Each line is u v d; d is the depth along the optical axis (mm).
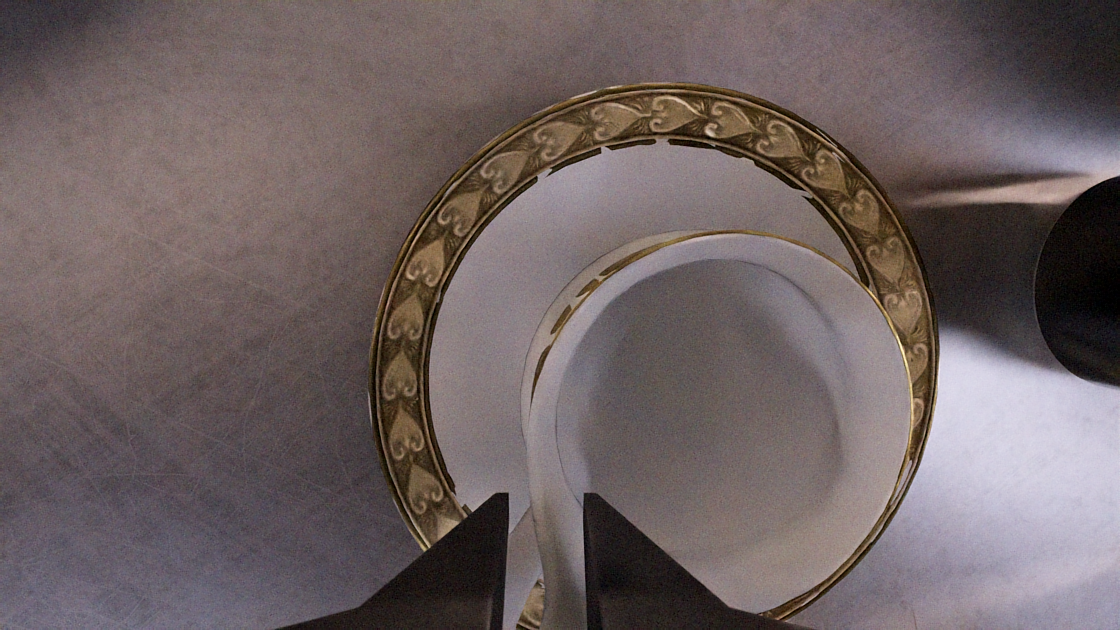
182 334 187
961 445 221
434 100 188
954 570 227
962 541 226
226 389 190
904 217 209
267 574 198
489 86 189
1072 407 225
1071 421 225
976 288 215
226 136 182
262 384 191
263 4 179
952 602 228
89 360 184
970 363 218
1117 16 210
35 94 175
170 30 177
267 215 186
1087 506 230
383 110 186
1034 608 233
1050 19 207
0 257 178
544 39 189
